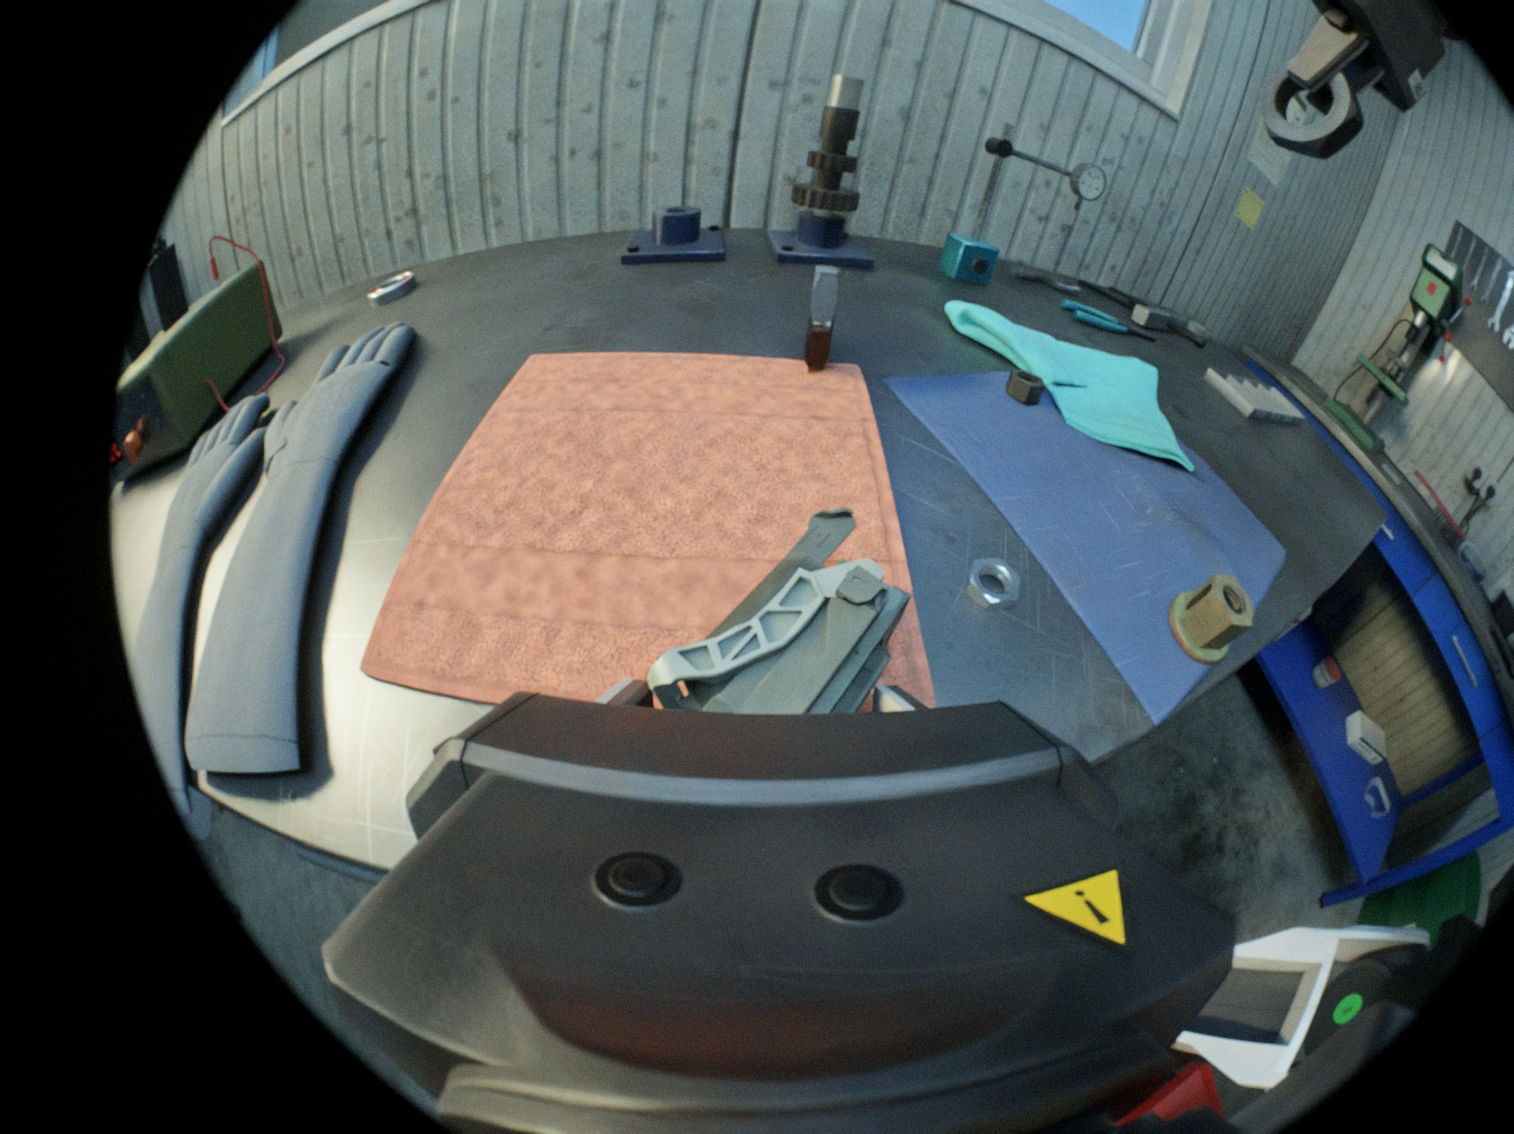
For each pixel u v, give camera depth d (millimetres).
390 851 64
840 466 241
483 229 432
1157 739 1035
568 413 230
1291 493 374
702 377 277
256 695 53
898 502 236
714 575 180
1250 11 320
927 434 284
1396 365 668
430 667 116
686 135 461
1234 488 339
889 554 206
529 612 146
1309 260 903
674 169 492
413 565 140
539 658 135
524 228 462
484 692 119
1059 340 476
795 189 459
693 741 56
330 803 60
